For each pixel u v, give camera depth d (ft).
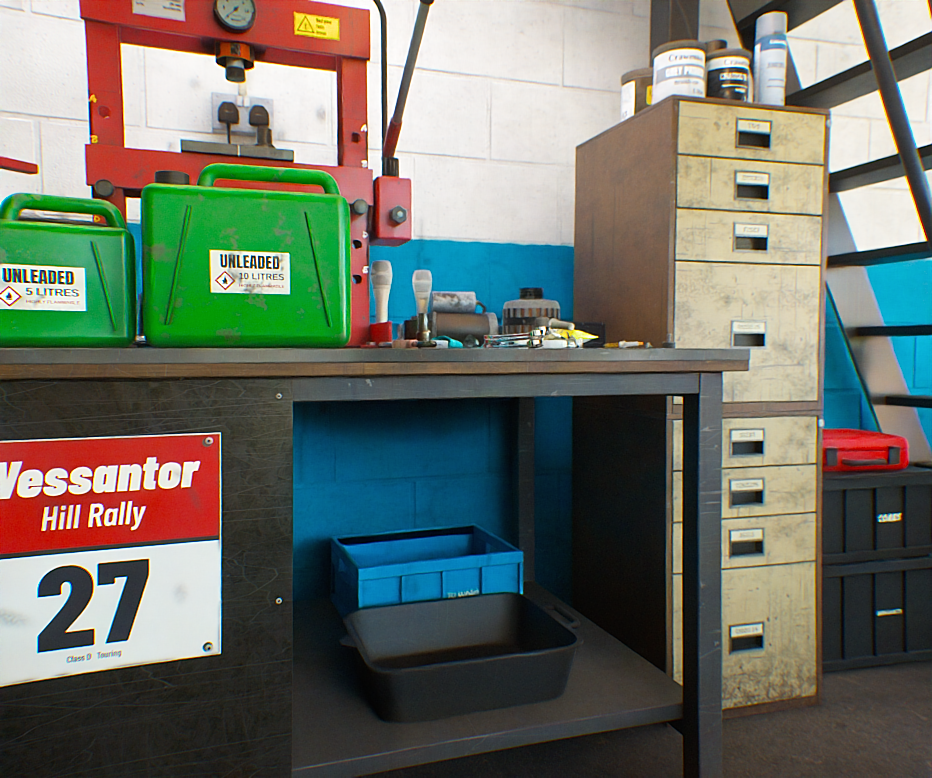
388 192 4.987
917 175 5.837
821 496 5.845
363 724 4.361
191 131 6.259
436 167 6.929
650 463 5.584
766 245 5.595
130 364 3.348
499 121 7.107
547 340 4.766
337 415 6.717
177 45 4.844
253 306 3.656
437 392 3.906
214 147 4.630
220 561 3.574
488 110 7.078
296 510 6.634
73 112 5.984
